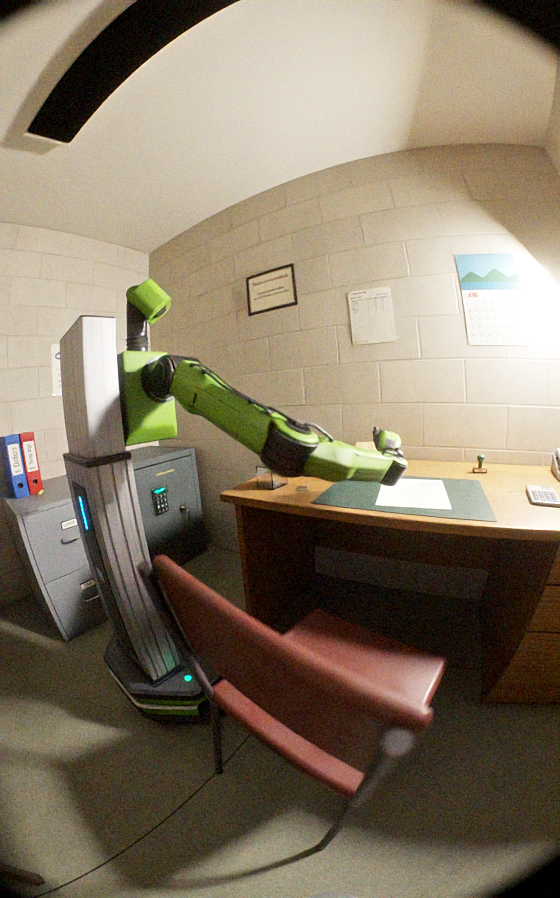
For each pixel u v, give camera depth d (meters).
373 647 0.559
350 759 0.201
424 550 1.250
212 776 0.515
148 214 1.461
